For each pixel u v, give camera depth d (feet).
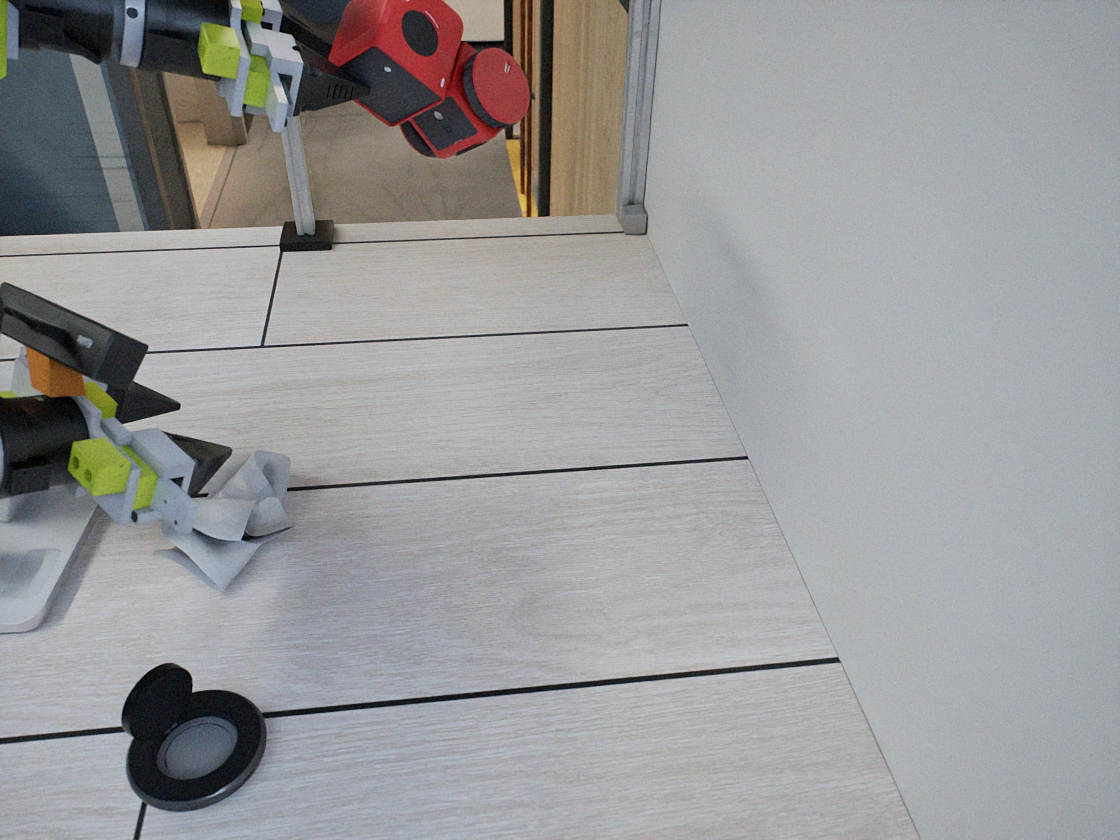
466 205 10.316
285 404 2.883
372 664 2.126
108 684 2.066
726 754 1.967
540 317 3.319
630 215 3.789
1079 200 1.267
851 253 1.972
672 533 2.481
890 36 1.750
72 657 2.121
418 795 1.877
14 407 1.802
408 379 3.003
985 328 1.504
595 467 2.685
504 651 2.164
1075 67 1.259
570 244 3.763
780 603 2.299
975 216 1.513
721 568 2.386
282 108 1.907
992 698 1.551
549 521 2.506
